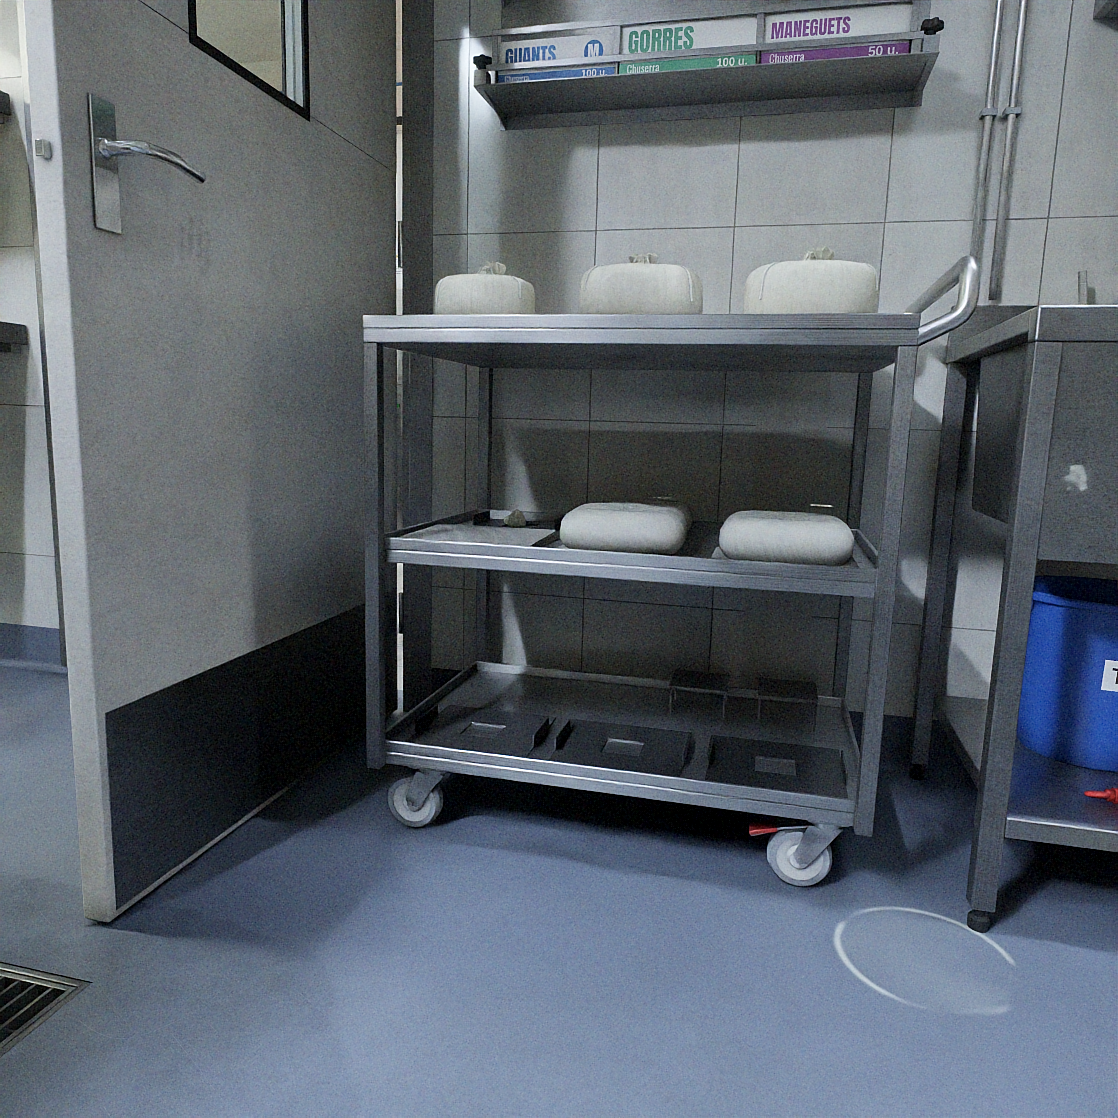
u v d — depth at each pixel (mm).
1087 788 1290
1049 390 1089
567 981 1083
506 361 1623
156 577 1210
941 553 1665
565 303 1821
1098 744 1349
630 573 1280
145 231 1145
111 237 1089
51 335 1046
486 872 1339
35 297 2151
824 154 1654
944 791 1692
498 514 1847
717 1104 893
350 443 1739
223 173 1295
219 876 1305
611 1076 927
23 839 1400
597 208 1775
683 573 1260
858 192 1649
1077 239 1570
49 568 2267
